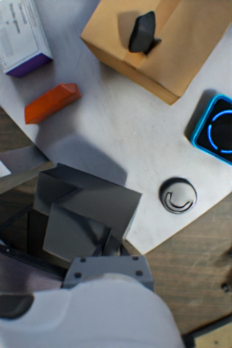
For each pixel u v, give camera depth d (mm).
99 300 91
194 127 470
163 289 1591
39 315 87
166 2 286
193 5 281
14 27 407
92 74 474
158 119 480
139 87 466
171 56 311
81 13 435
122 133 504
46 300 100
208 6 278
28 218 1365
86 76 478
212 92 440
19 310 92
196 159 490
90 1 423
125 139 507
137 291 103
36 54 418
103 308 84
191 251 1447
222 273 1460
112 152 521
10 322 84
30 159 500
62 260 1427
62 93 441
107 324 74
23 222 1633
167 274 1540
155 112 476
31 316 87
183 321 1670
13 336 81
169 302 1624
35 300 102
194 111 460
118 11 303
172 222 548
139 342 66
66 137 530
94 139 520
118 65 381
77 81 485
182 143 486
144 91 467
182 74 316
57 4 435
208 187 504
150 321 81
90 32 321
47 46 457
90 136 519
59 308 88
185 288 1554
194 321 1651
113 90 478
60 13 441
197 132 435
